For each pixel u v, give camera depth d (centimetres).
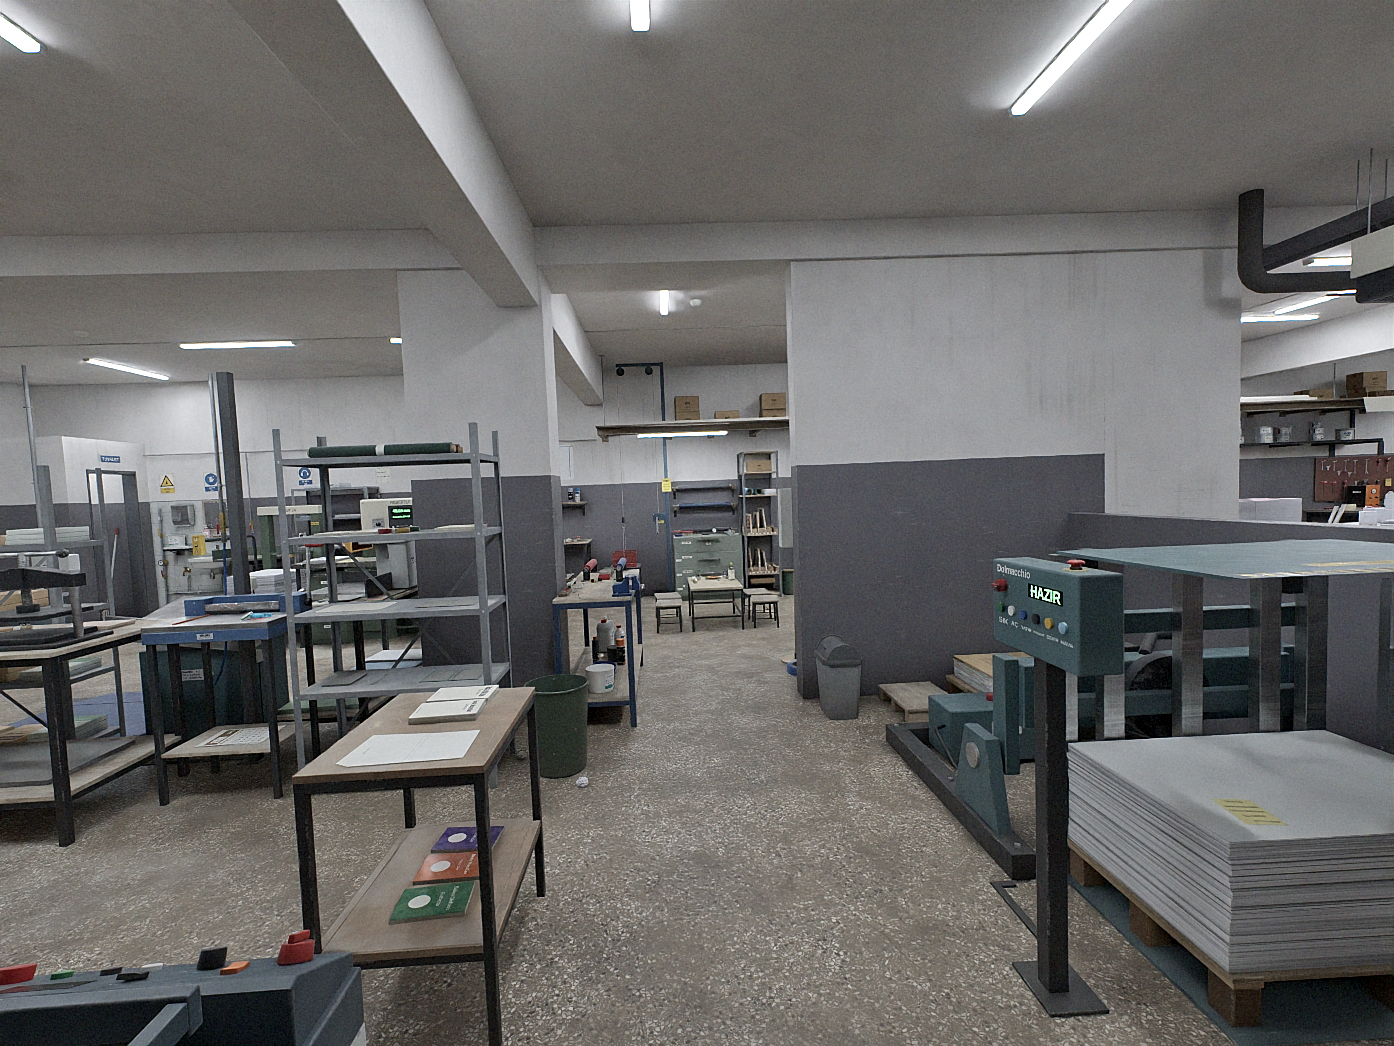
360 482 916.9
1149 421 458.1
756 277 472.0
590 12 241.1
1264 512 509.1
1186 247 447.5
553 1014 189.2
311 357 781.1
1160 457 459.9
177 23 239.7
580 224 427.6
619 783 337.3
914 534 455.8
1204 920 182.4
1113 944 208.9
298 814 171.4
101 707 493.3
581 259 430.4
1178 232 446.0
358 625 388.0
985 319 449.0
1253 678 247.5
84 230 410.6
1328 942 176.0
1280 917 174.8
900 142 341.2
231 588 698.2
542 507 443.9
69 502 785.2
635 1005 191.2
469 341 435.4
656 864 262.7
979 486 455.8
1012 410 453.5
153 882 265.5
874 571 456.2
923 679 462.3
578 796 324.6
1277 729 246.2
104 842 299.6
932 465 453.5
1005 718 262.5
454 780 172.7
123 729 415.7
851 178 378.7
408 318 432.8
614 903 238.9
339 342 714.0
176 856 284.6
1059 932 187.6
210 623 331.6
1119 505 460.8
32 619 299.0
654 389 926.3
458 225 304.2
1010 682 261.6
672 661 575.2
